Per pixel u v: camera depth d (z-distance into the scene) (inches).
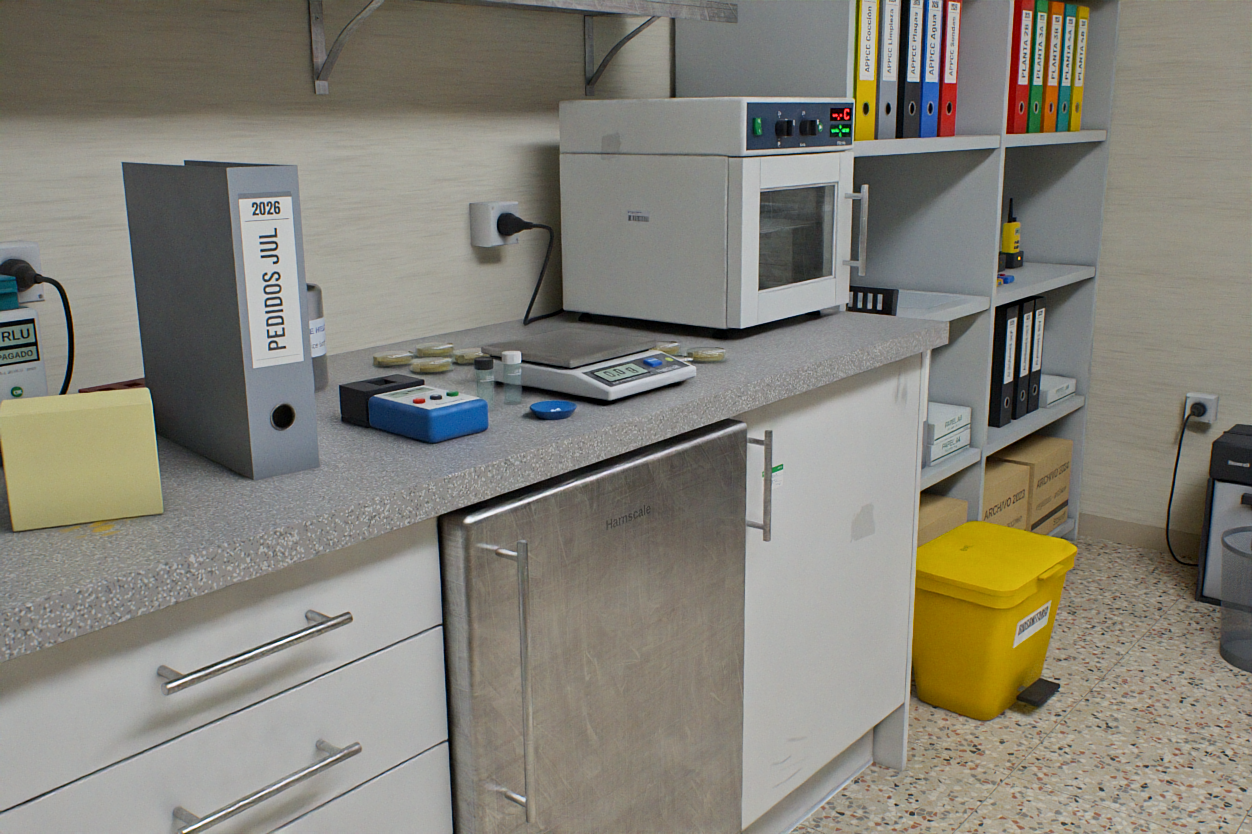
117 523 45.10
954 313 110.99
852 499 82.50
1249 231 130.73
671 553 64.07
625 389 62.88
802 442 76.17
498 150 86.52
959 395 120.77
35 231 62.25
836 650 83.89
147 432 45.20
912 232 120.53
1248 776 94.52
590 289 86.22
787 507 75.89
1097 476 146.21
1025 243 143.22
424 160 81.41
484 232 84.65
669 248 81.18
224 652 45.29
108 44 63.77
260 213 48.41
